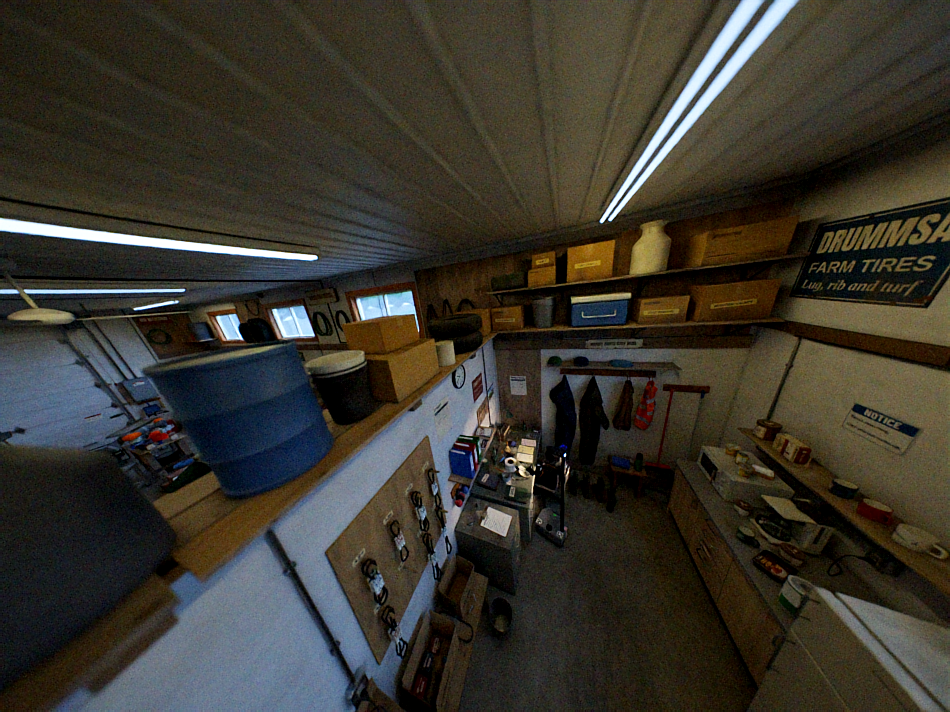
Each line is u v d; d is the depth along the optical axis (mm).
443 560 2087
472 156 975
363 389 1132
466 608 1923
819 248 1795
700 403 2630
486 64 594
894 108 1167
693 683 1743
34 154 769
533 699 1735
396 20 484
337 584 1091
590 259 2324
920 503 1330
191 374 619
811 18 635
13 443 5017
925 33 771
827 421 1713
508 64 602
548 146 946
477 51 561
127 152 772
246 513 694
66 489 474
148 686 619
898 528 1286
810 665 1199
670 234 2275
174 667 654
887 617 1063
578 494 3232
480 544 2192
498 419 3853
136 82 553
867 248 1540
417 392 1400
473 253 3080
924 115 1296
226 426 679
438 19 491
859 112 1134
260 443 729
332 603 1071
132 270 2287
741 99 863
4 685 436
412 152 899
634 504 3012
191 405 642
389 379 1238
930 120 1355
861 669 1019
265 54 521
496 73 621
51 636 459
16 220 1031
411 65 573
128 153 777
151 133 697
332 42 509
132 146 749
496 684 1811
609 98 765
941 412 1264
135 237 1226
